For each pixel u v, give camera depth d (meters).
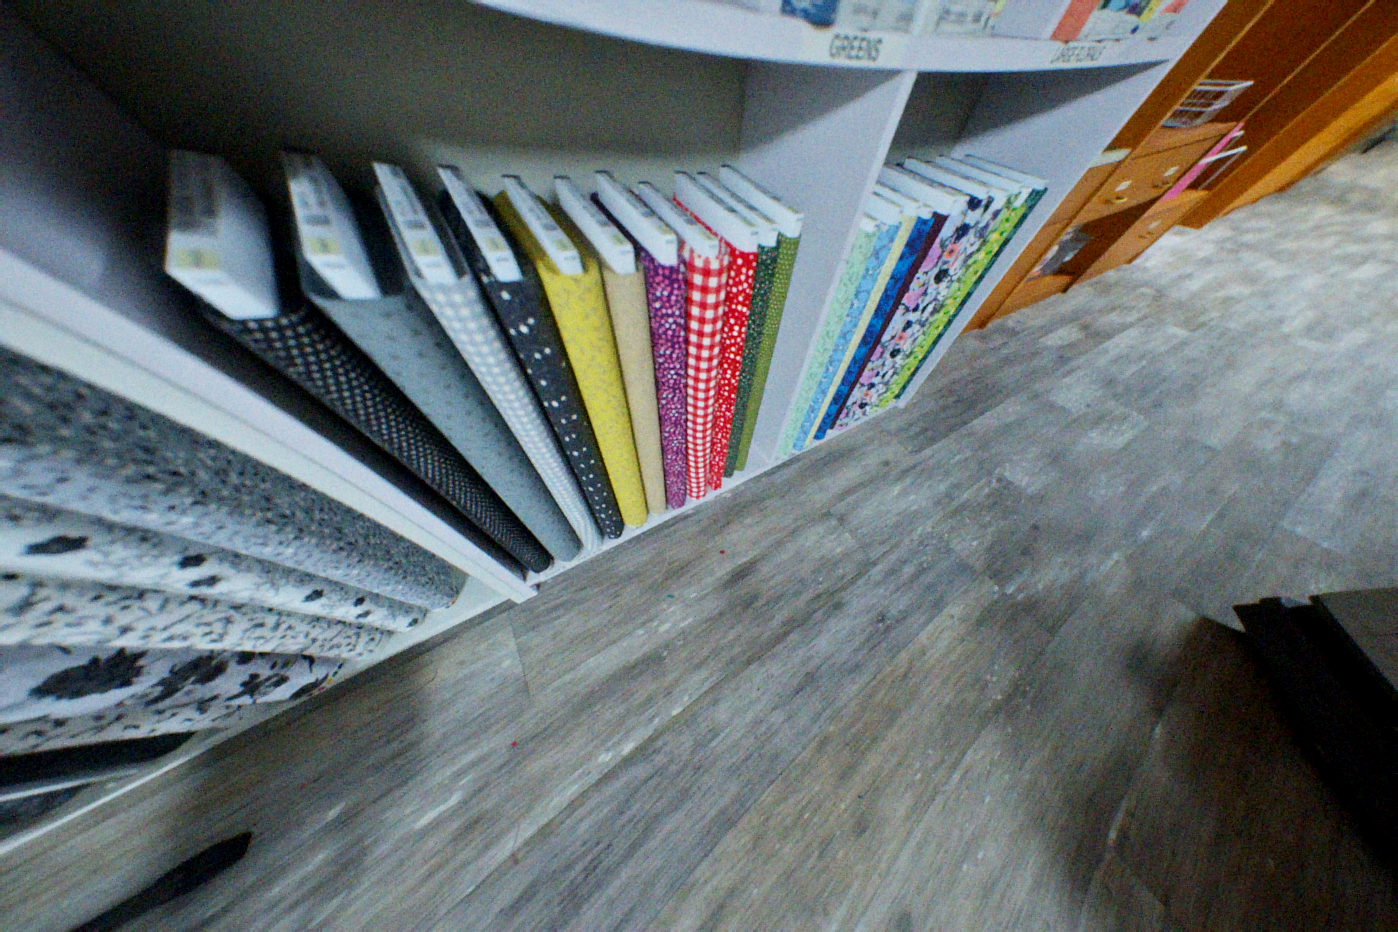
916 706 0.706
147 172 0.327
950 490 1.063
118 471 0.307
